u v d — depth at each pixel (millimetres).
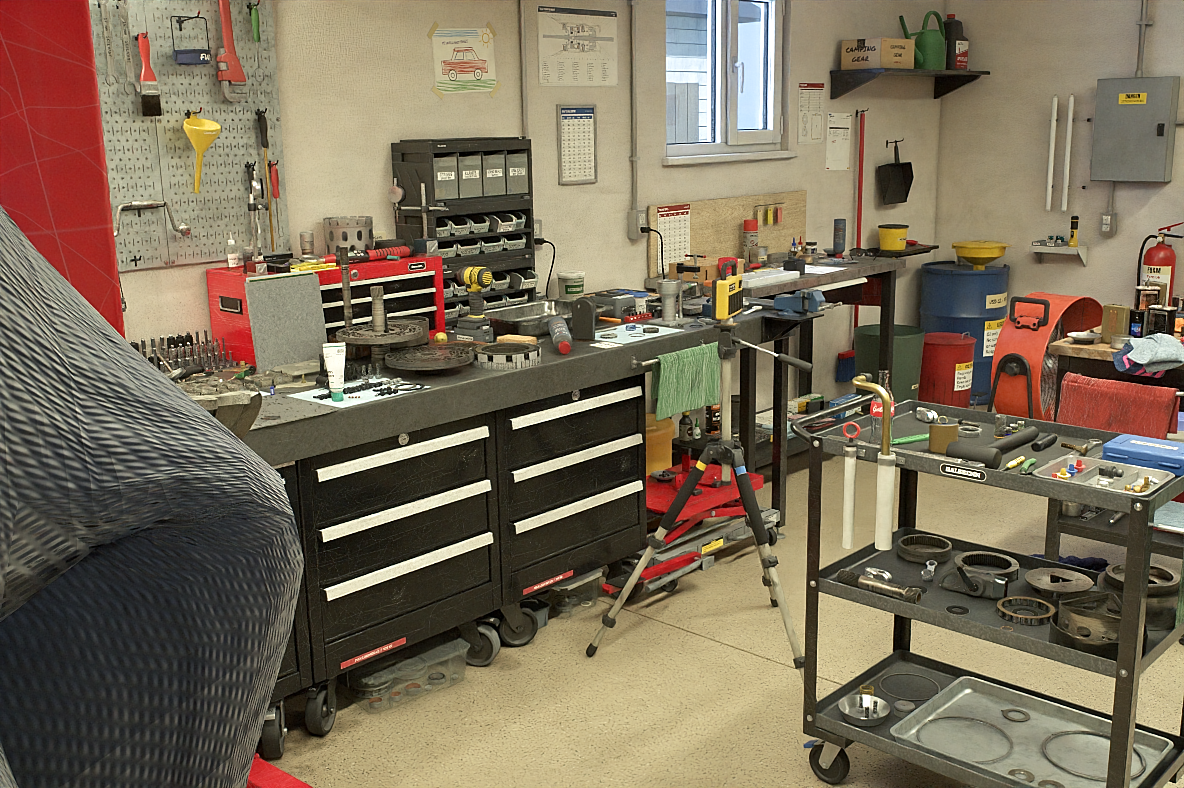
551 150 4527
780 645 3607
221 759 176
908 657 3103
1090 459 2443
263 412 2902
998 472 2370
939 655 3520
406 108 4010
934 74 6146
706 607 3897
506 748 3047
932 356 6142
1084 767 2594
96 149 254
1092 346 3600
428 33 4030
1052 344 3645
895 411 2918
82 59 250
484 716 3212
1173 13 5763
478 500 3374
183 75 3405
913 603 2638
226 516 162
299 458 2862
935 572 2820
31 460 138
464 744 3070
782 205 5643
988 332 6417
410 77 4004
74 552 143
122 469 151
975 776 2528
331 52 3769
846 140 6004
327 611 3044
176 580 158
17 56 240
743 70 5262
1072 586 2647
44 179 247
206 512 160
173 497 156
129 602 155
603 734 3106
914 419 2896
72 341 153
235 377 3275
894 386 5773
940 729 2766
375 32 3878
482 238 4248
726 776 2898
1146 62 5885
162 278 3466
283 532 170
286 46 3651
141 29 3299
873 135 6186
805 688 2795
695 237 5200
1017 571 2760
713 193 5284
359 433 2981
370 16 3856
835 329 6184
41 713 151
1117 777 2310
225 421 2028
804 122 5713
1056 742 2699
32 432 139
